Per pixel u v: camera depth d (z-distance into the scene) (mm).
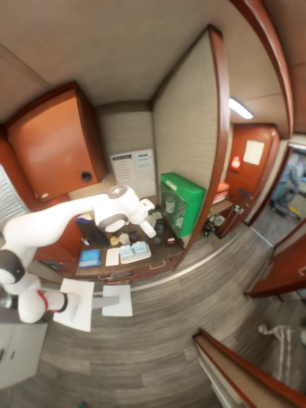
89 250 617
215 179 260
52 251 447
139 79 220
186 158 365
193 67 93
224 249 1149
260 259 698
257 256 767
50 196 360
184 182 371
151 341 317
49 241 151
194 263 1117
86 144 310
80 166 349
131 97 379
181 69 127
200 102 167
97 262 548
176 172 489
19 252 86
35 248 158
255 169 621
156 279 1019
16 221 94
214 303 548
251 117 343
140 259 551
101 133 512
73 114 212
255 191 697
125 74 176
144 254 602
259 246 877
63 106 172
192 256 1225
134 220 326
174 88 217
